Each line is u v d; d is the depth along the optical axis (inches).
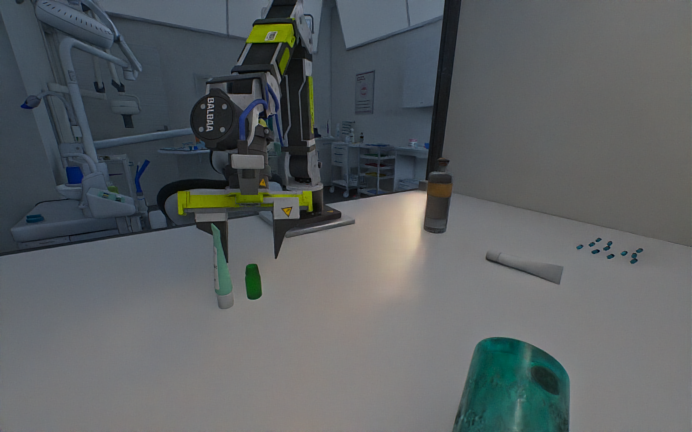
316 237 25.07
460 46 38.45
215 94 13.34
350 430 9.22
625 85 26.11
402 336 13.40
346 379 11.07
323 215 27.57
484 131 37.70
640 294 17.18
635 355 12.50
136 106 103.42
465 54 38.07
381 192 164.17
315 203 28.08
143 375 11.10
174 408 9.83
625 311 15.54
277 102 16.54
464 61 38.34
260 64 16.75
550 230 27.81
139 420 9.42
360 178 184.00
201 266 19.64
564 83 29.80
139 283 17.43
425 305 15.76
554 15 29.53
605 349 12.81
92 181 53.63
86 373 11.14
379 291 17.02
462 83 39.11
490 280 18.47
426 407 10.02
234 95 14.87
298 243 23.74
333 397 10.33
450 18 37.34
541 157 32.71
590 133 28.74
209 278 18.13
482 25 35.63
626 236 26.57
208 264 19.93
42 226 50.57
